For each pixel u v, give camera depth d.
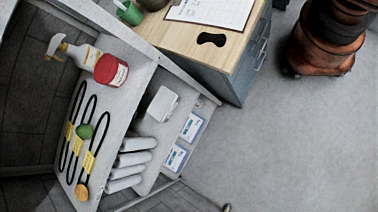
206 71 0.561
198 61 0.475
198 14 0.486
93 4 0.233
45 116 0.546
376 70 0.782
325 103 0.958
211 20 0.464
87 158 0.502
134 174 0.862
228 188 1.166
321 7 0.526
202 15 0.480
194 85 0.732
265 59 1.184
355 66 0.869
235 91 0.675
